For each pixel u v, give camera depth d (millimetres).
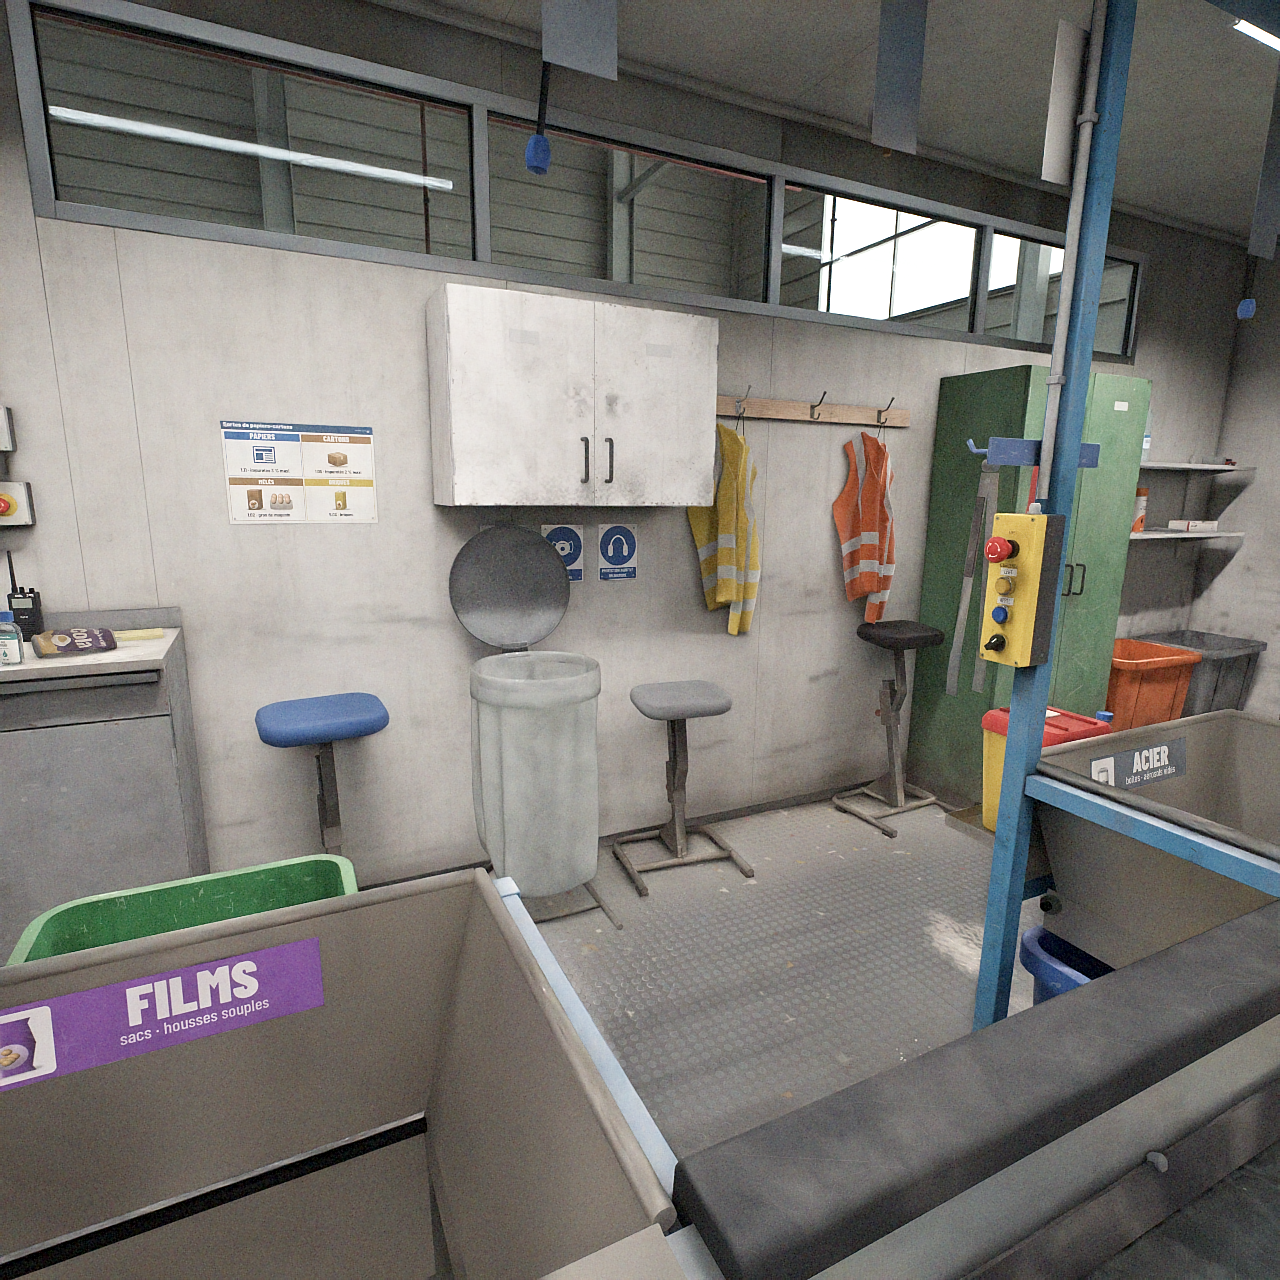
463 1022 799
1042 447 1135
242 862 2399
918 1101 513
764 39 2317
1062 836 1258
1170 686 3793
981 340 3373
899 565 3414
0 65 1810
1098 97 1036
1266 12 1160
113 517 2078
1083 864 1240
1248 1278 500
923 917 2520
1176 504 4267
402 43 2170
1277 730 1474
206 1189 1517
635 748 2973
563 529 2664
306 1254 794
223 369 2127
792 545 3126
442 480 2303
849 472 3170
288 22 2043
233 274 2095
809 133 2802
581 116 2426
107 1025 707
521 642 2551
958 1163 475
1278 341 4044
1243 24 2114
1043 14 2179
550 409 2261
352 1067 806
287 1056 778
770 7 2163
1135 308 3804
